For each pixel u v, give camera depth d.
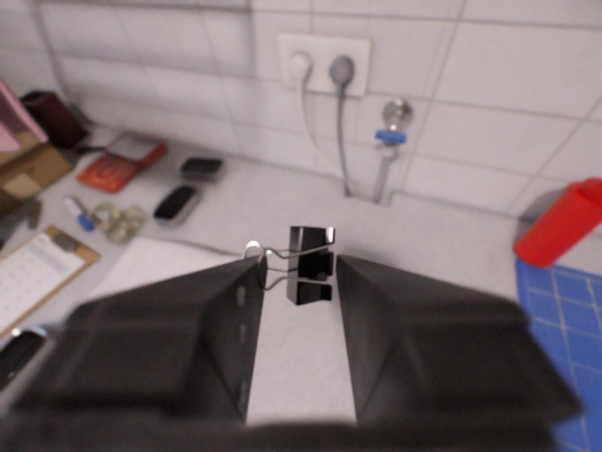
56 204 0.586
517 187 0.459
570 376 0.338
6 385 0.342
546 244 0.401
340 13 0.363
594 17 0.284
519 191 0.464
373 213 0.529
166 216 0.517
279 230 0.512
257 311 0.111
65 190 0.615
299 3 0.372
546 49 0.316
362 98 0.441
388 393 0.058
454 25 0.330
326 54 0.400
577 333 0.369
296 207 0.549
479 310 0.050
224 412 0.065
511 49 0.327
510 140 0.406
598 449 0.293
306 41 0.397
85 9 0.506
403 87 0.405
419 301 0.052
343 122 0.487
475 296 0.054
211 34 0.452
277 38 0.418
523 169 0.432
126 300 0.051
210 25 0.441
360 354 0.083
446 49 0.351
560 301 0.399
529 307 0.395
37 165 0.593
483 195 0.496
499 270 0.438
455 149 0.449
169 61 0.526
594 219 0.346
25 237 0.530
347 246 0.482
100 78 0.635
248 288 0.092
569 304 0.395
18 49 0.664
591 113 0.346
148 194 0.594
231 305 0.070
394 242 0.483
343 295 0.117
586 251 0.454
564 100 0.346
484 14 0.313
